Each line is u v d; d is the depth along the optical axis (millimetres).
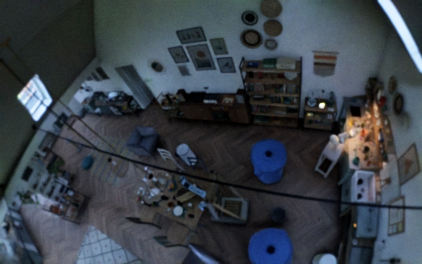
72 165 6532
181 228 3470
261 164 3337
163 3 3109
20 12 595
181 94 4897
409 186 1470
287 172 3915
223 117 5086
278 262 2294
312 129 4288
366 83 2969
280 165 3202
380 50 2302
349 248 2047
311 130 4282
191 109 5097
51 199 5104
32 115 3495
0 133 2334
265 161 3344
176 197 3316
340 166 3362
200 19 3236
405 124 1730
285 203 3547
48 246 4536
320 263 2230
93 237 4345
